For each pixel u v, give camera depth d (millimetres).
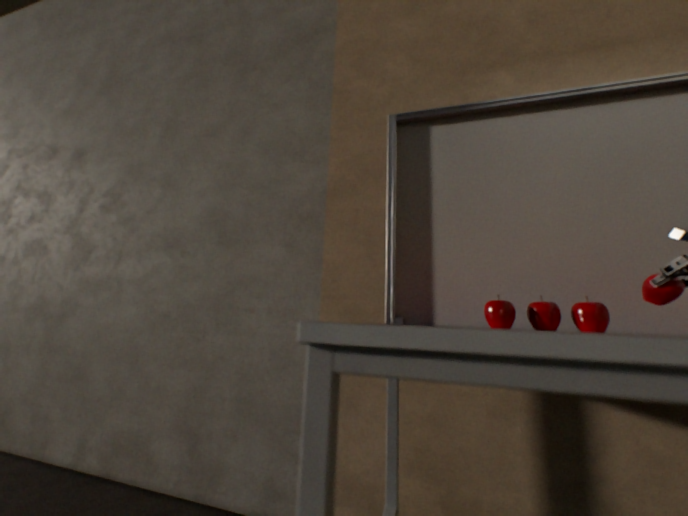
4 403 1731
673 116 993
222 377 1362
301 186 1453
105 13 2296
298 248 1387
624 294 928
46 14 2566
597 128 1048
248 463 1244
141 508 1229
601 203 996
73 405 1580
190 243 1580
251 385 1313
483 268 1052
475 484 1006
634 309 913
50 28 2495
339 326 376
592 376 305
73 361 1645
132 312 1596
